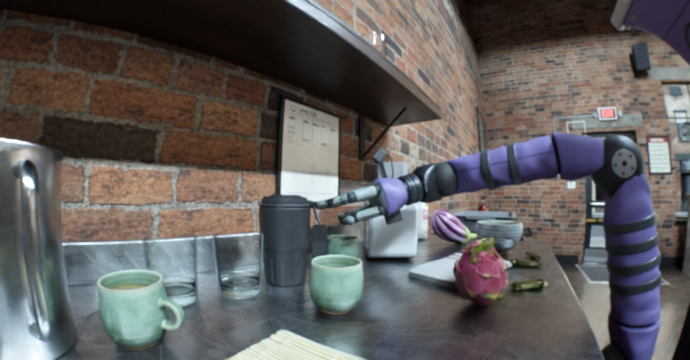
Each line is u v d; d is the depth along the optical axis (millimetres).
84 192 283
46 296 89
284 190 599
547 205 3176
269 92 572
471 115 2660
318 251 438
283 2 312
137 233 353
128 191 343
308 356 190
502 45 3593
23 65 178
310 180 665
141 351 163
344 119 793
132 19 282
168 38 360
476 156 410
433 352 201
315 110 680
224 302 307
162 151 390
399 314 292
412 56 1280
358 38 453
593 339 150
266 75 563
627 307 195
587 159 261
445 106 1739
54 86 229
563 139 292
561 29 2798
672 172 1663
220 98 476
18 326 80
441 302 319
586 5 2370
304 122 649
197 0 281
